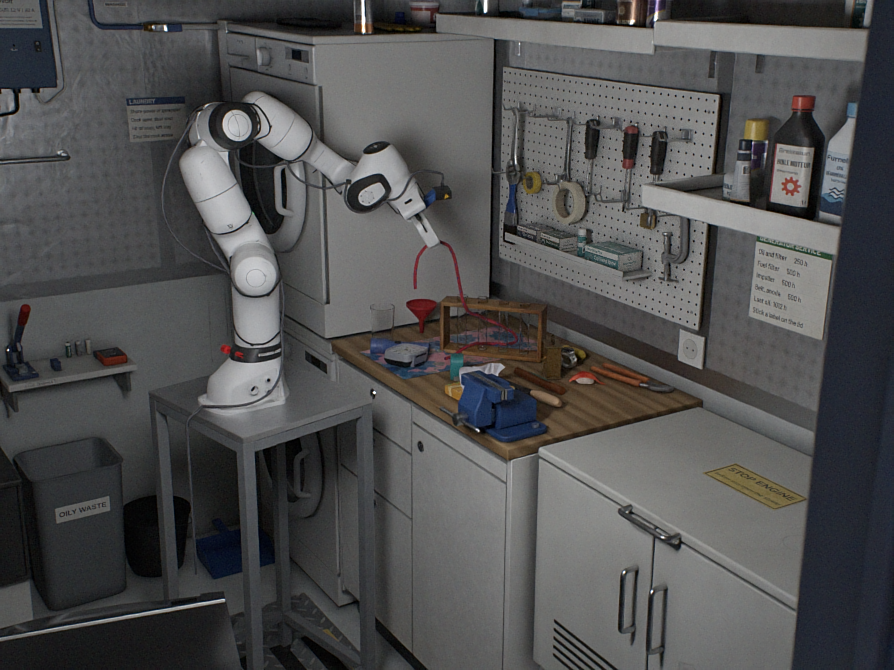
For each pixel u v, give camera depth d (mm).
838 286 527
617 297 3022
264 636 3447
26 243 3464
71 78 3403
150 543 3712
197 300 3796
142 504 3875
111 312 3656
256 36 3325
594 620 2496
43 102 3345
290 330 3527
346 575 3473
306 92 3097
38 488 3439
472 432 2664
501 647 2741
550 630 2655
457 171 3353
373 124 3165
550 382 2887
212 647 1930
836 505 550
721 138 2648
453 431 2765
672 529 2219
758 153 2475
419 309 3267
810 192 2260
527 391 2848
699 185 2591
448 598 2931
